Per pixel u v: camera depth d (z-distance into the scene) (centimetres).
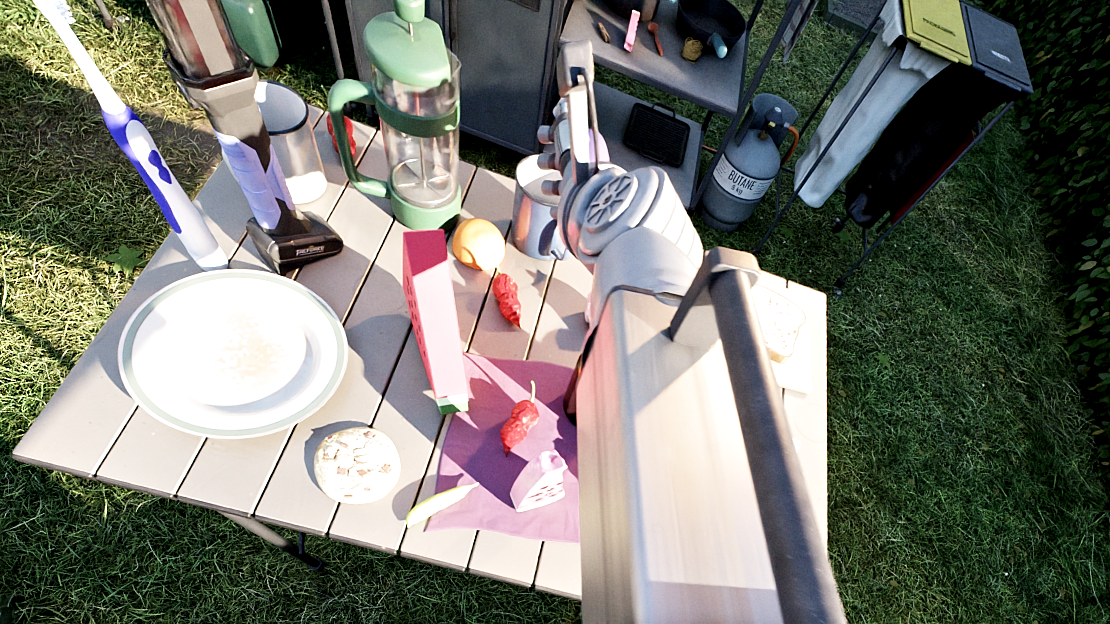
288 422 44.2
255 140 39.8
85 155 128.5
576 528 49.1
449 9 118.6
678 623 13.8
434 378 44.0
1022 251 210.9
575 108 26.5
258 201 44.0
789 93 216.2
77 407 42.4
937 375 175.6
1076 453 176.5
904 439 161.7
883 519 148.5
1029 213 226.2
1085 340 186.6
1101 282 185.7
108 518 101.0
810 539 11.6
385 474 45.5
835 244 184.2
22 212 119.4
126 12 146.7
